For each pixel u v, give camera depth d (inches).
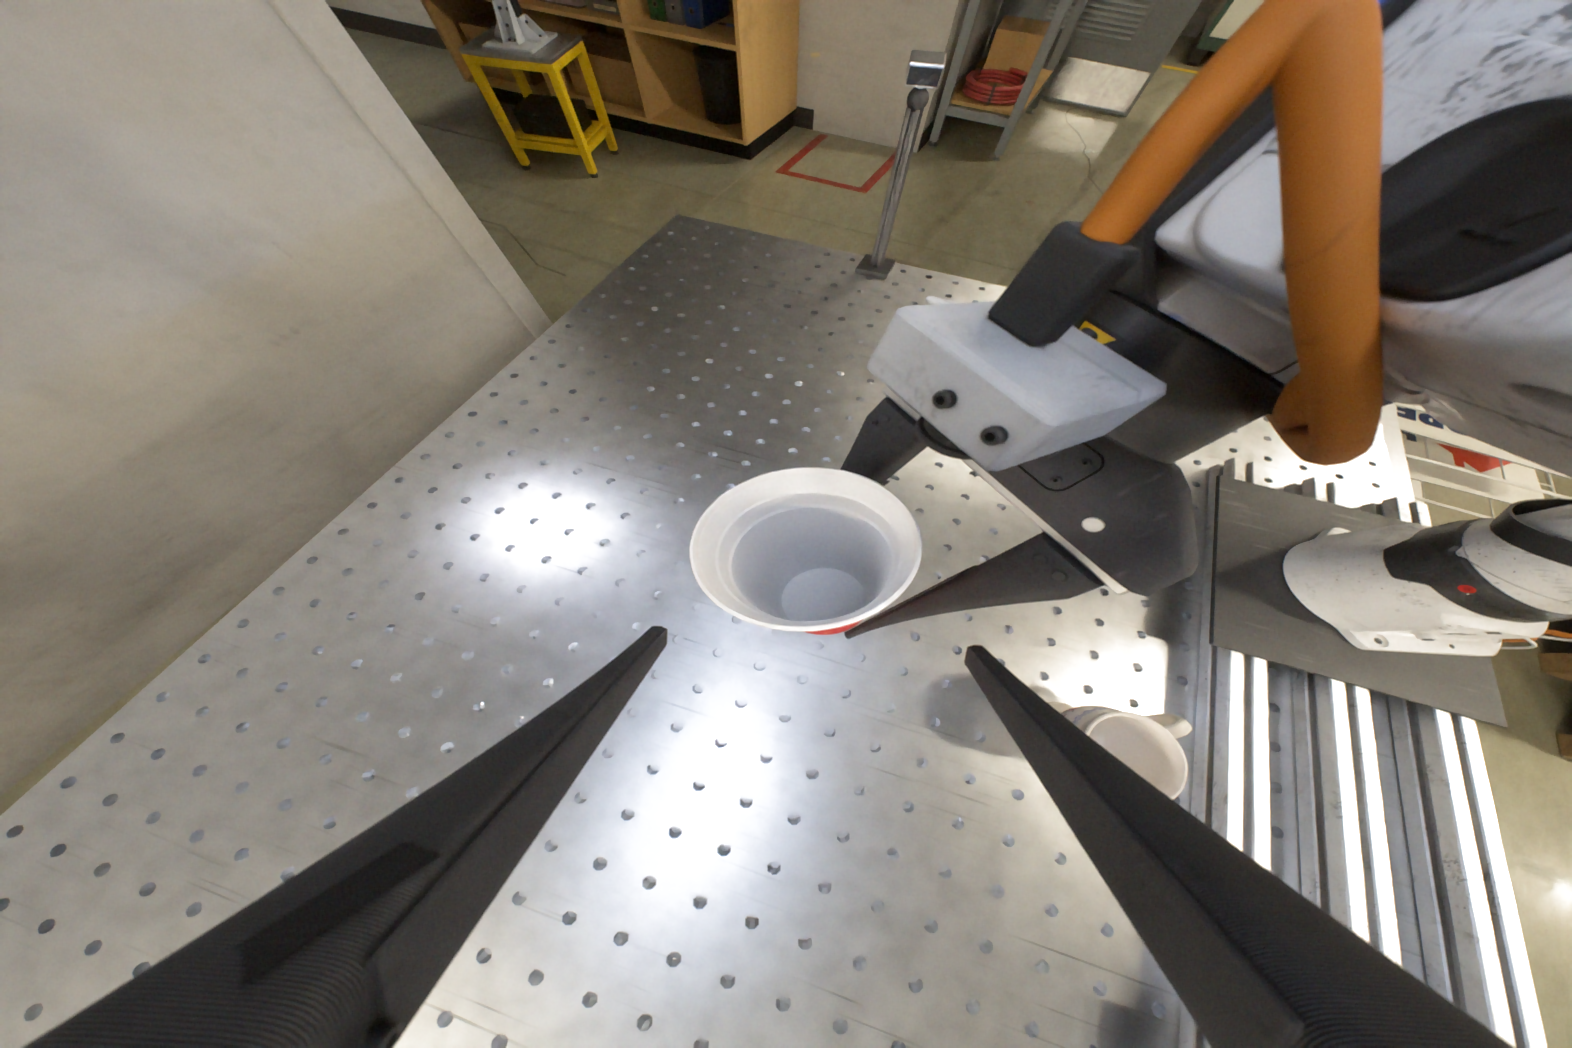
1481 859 16.32
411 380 49.71
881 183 88.23
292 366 40.00
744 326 29.68
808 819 17.14
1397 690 18.61
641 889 15.97
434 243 44.88
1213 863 2.20
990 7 88.39
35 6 23.32
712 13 75.08
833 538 8.75
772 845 16.72
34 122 24.79
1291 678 20.38
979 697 19.45
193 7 27.18
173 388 34.39
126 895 15.33
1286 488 25.09
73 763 17.01
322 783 17.04
